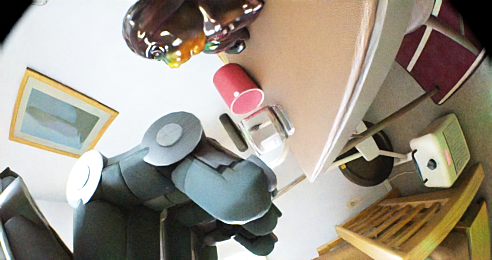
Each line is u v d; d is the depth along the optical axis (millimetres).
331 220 1106
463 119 180
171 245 71
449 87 181
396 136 680
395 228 471
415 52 241
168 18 67
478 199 174
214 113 1113
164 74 658
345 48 54
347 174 758
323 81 96
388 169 683
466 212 264
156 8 56
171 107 882
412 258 257
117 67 480
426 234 254
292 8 58
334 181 1132
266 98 325
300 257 1143
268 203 54
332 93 96
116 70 490
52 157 580
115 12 249
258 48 160
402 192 835
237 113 344
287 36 91
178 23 73
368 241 486
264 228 67
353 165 760
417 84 342
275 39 109
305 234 1156
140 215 55
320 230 1123
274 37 108
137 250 51
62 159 654
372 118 825
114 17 267
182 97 855
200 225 93
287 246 1187
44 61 183
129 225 52
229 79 292
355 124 124
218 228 86
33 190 589
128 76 556
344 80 74
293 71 129
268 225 66
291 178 1242
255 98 321
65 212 931
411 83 373
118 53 424
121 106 678
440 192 346
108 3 193
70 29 174
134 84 614
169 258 69
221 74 299
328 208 1124
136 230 53
